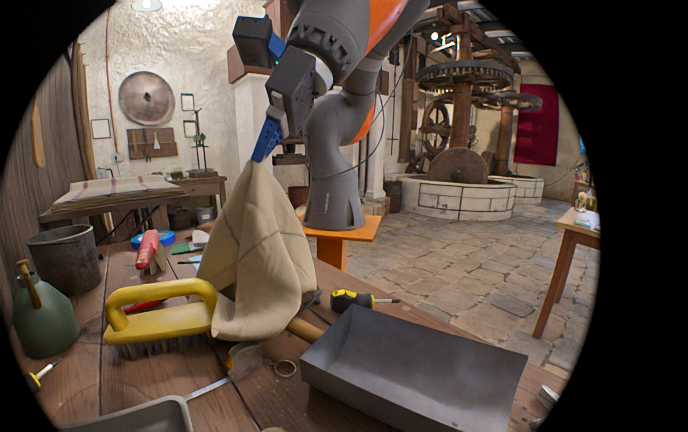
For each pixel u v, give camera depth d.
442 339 0.254
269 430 0.200
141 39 2.897
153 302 0.406
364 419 0.225
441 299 1.966
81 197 0.713
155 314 0.327
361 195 4.771
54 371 0.266
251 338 0.273
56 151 0.911
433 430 0.167
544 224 3.994
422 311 0.384
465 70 3.844
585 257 2.593
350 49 0.303
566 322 1.548
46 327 0.280
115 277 0.516
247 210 0.315
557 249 2.875
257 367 0.286
